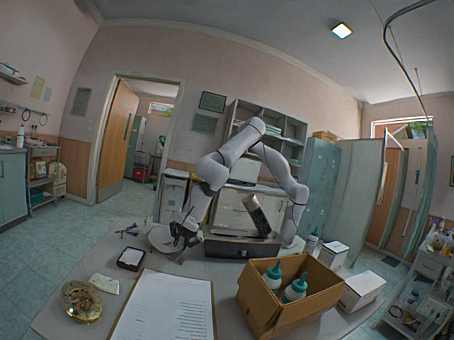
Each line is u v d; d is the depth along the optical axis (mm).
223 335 226
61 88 1448
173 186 1815
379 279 296
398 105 1902
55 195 1495
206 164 459
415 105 1476
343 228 1938
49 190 1428
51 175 1471
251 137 593
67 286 161
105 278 278
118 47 1796
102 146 2057
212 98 2203
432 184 988
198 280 412
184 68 2082
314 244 625
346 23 973
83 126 1812
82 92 1730
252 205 600
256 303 255
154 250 513
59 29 823
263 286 265
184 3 1263
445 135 860
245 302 312
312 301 221
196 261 518
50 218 1136
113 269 338
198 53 2099
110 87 1860
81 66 1666
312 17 1123
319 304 227
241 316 293
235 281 443
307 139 2266
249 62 2277
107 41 1723
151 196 3357
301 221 2165
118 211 2139
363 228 1590
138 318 213
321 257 549
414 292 396
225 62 2199
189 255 545
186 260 509
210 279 433
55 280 527
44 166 1279
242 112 2312
